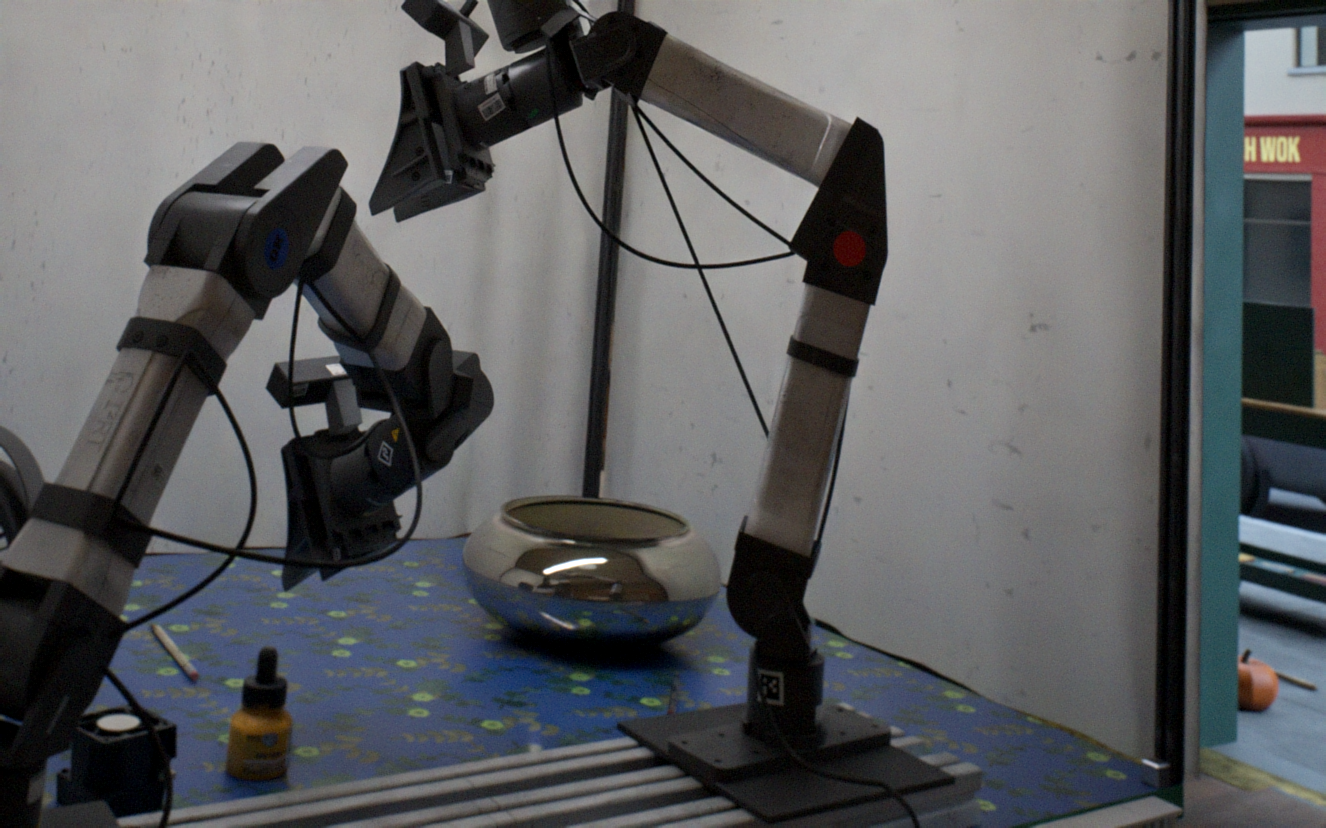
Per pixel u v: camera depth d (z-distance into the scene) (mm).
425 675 1384
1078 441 1431
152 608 1524
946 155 1637
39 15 1719
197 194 987
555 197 2134
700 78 1195
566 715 1306
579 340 2128
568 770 1067
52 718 793
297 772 1124
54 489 860
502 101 1222
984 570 1496
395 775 1026
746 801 1019
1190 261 1333
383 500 1199
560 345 2120
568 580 1454
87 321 1737
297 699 1287
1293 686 5064
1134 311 1392
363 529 1216
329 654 1422
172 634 1441
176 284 934
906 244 1672
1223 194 4569
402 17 2002
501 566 1489
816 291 1147
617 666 1465
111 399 891
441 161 1223
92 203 1747
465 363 1240
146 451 881
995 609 1474
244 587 1635
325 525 1201
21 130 1697
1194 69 1358
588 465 2099
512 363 2061
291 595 1620
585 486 2094
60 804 1028
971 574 1516
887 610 1613
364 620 1548
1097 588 1387
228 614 1526
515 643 1513
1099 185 1445
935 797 1111
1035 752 1318
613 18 1208
